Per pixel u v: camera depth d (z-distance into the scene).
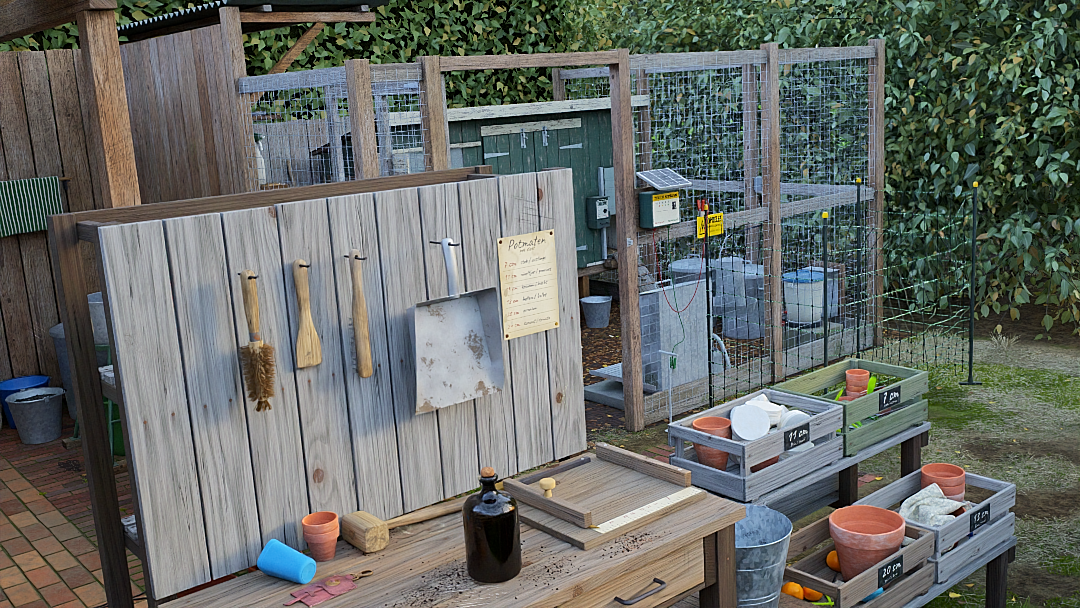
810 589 2.744
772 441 2.762
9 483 4.979
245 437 2.025
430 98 4.161
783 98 7.971
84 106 6.117
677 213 5.040
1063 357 5.980
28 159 5.959
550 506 2.200
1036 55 6.132
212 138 5.204
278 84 4.483
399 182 2.560
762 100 5.571
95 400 2.142
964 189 6.943
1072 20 7.292
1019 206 6.550
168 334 1.903
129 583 2.234
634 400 5.130
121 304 1.842
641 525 2.164
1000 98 7.067
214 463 1.990
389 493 2.257
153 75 5.673
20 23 3.682
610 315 7.802
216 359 1.968
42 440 5.562
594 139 7.530
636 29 8.512
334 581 1.968
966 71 6.588
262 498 2.064
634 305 5.050
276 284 2.028
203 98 5.202
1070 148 6.096
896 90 6.807
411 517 2.209
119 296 1.838
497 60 4.349
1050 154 6.269
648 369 5.380
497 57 4.348
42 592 3.816
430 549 2.116
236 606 1.924
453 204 2.274
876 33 6.884
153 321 1.882
